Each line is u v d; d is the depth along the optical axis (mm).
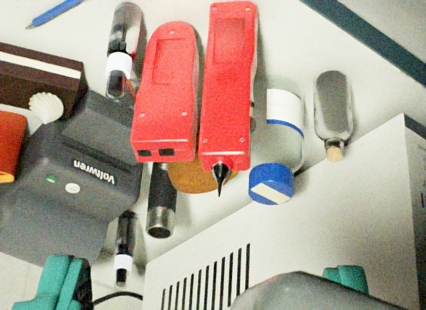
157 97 755
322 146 981
